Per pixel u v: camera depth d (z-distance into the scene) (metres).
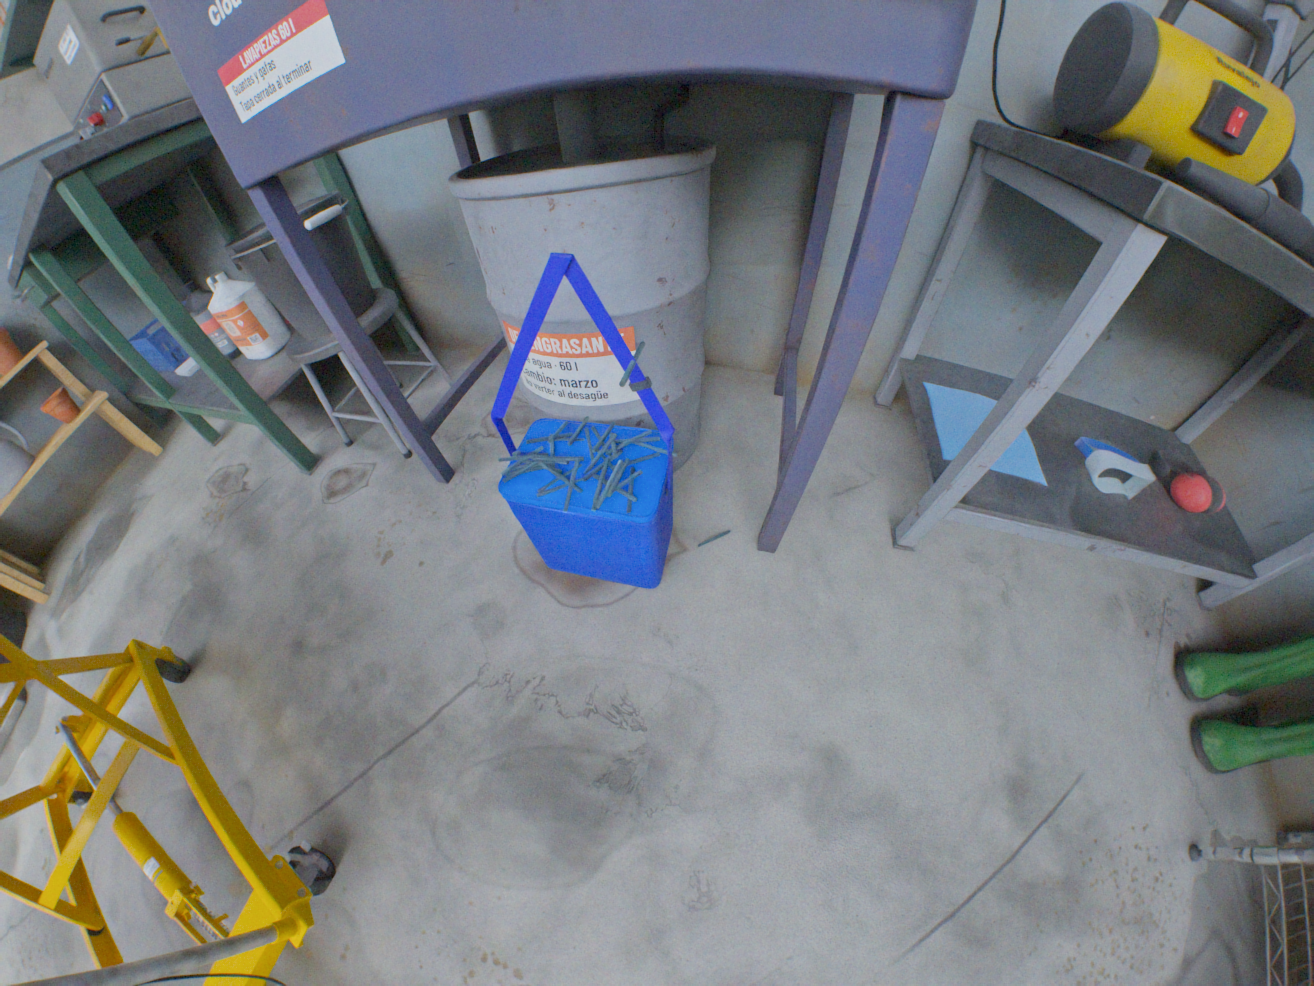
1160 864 0.284
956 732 0.490
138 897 0.300
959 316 0.716
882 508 0.746
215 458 1.008
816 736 0.518
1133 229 0.197
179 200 0.837
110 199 0.490
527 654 0.619
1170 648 0.483
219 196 0.827
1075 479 0.568
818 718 0.533
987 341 0.732
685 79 0.291
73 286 0.500
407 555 0.743
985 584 0.629
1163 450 0.559
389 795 0.482
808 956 0.342
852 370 0.363
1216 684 0.381
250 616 0.664
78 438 0.897
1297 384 0.335
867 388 0.957
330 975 0.309
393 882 0.406
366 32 0.179
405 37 0.184
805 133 0.545
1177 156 0.211
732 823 0.458
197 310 0.769
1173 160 0.221
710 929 0.377
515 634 0.641
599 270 0.436
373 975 0.321
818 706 0.544
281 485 0.895
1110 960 0.231
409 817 0.465
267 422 0.755
